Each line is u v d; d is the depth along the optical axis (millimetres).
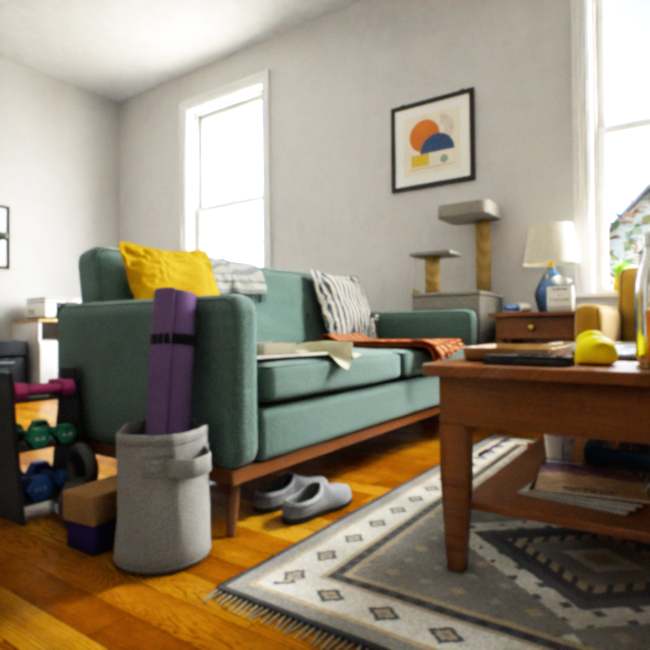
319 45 3807
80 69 4535
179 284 1774
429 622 899
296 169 3925
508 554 1163
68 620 926
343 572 1086
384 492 1630
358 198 3615
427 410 2183
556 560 1128
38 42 4100
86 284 1750
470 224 3164
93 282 1730
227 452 1252
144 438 1094
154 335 1224
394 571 1086
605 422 919
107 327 1517
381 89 3514
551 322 2507
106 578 1082
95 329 1554
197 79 4551
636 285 1018
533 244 2685
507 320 2625
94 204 4979
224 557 1177
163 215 4807
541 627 879
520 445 2218
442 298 2801
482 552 1174
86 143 4919
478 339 2689
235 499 1310
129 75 4653
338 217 3709
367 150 3575
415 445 2271
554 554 1158
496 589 1009
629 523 958
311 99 3847
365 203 3583
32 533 1324
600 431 923
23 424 2853
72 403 1568
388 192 3482
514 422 1008
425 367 1074
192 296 1256
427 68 3325
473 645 831
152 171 4900
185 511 1122
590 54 2821
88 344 1577
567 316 2467
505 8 3047
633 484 1126
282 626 897
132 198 5074
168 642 859
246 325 1267
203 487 1179
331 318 2559
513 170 3020
